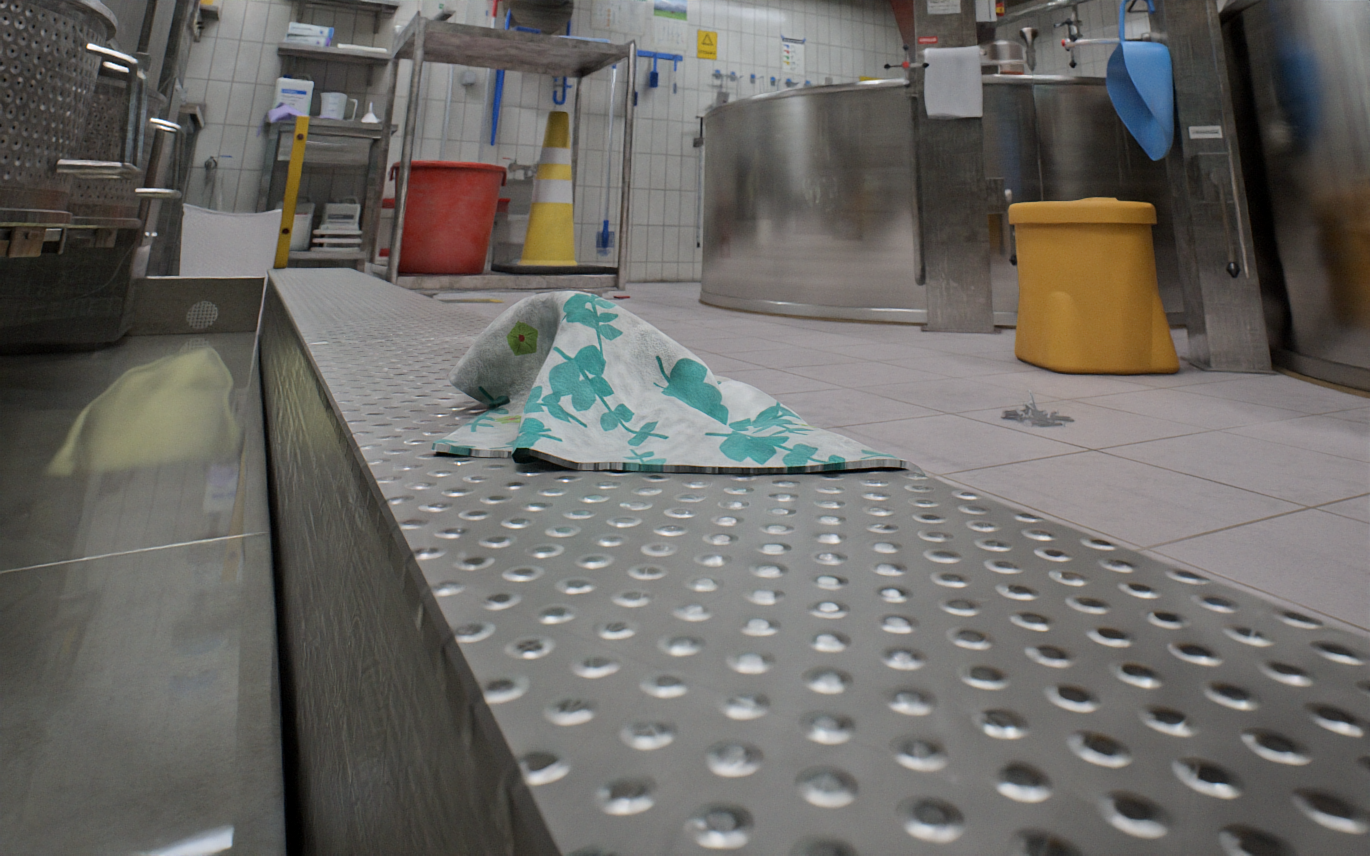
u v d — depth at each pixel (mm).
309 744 390
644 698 181
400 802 235
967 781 155
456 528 283
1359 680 194
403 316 1013
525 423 375
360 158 4603
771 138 3568
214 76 4800
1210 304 2044
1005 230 3031
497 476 345
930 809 147
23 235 1059
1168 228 3109
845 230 3228
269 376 1302
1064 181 3072
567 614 220
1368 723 177
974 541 277
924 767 159
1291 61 1932
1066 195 3058
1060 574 251
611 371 424
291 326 941
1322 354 1818
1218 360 2007
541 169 2409
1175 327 2993
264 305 2095
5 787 403
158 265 3930
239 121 4807
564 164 2420
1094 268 1982
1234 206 2087
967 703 181
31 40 803
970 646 206
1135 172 3127
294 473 678
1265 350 1987
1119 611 226
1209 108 2164
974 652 203
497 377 466
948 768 159
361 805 276
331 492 464
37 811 387
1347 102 1760
